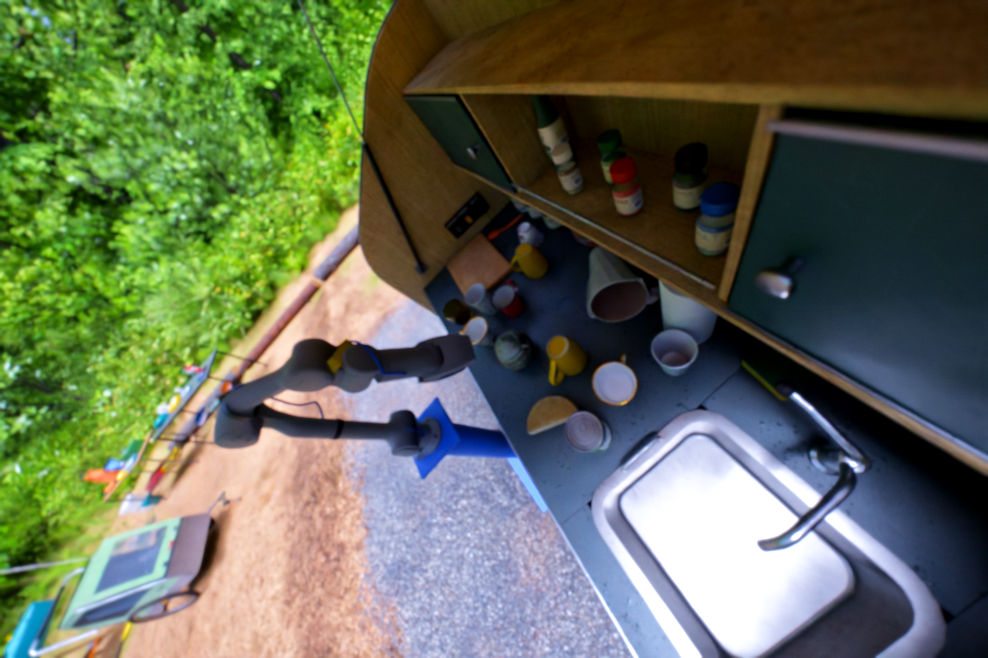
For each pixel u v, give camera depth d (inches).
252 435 17.89
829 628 14.65
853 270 6.65
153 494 169.42
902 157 4.50
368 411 95.72
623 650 38.73
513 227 42.81
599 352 26.94
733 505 20.02
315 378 15.69
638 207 17.15
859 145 4.86
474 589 53.10
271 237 196.60
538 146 23.91
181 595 92.89
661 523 21.76
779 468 16.77
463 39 25.79
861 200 5.46
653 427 21.73
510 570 51.51
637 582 17.82
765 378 18.39
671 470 23.05
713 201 11.58
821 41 5.30
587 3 13.19
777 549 12.26
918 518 13.18
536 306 33.57
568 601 44.84
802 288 8.36
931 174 4.36
